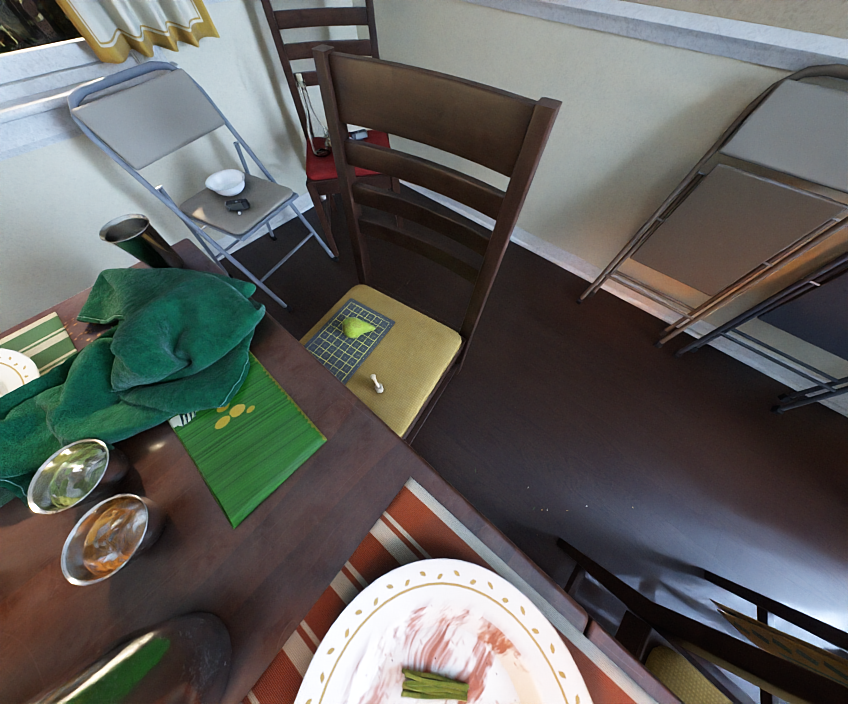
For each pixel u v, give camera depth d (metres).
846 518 0.935
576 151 1.117
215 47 1.059
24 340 0.400
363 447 0.331
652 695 0.233
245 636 0.249
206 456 0.323
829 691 0.292
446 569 0.255
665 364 1.222
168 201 0.939
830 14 0.617
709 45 0.740
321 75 0.448
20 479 0.302
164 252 0.438
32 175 0.920
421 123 0.443
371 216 1.724
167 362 0.330
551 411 1.113
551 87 1.030
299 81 0.979
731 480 0.991
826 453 1.039
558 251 1.479
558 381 1.178
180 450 0.328
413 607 0.244
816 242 0.797
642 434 1.070
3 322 1.070
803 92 0.672
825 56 0.643
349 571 0.271
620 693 0.232
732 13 0.693
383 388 0.668
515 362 1.222
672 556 0.881
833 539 0.905
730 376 1.195
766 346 1.022
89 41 0.803
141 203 1.165
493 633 0.239
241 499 0.300
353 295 0.814
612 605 0.821
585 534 0.908
